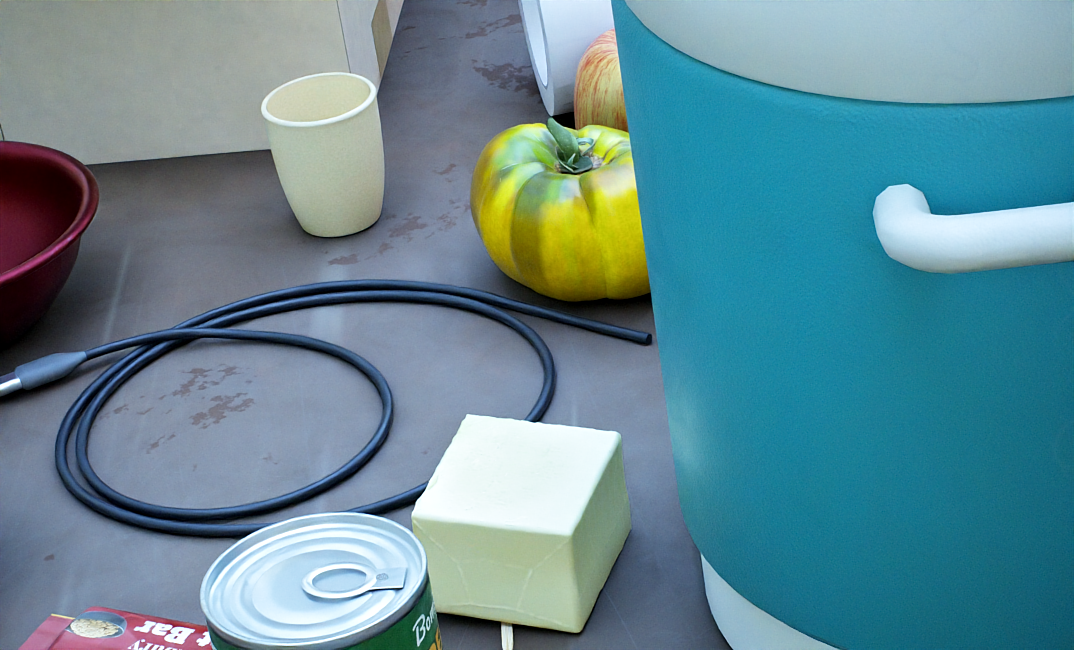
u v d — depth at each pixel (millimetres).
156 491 1279
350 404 1318
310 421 1310
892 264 951
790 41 931
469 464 1170
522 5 1552
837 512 1014
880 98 925
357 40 1538
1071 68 907
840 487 1008
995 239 891
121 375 1358
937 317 955
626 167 1330
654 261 1054
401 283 1395
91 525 1264
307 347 1365
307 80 1456
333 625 992
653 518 1211
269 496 1264
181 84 1528
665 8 972
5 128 1550
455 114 1548
